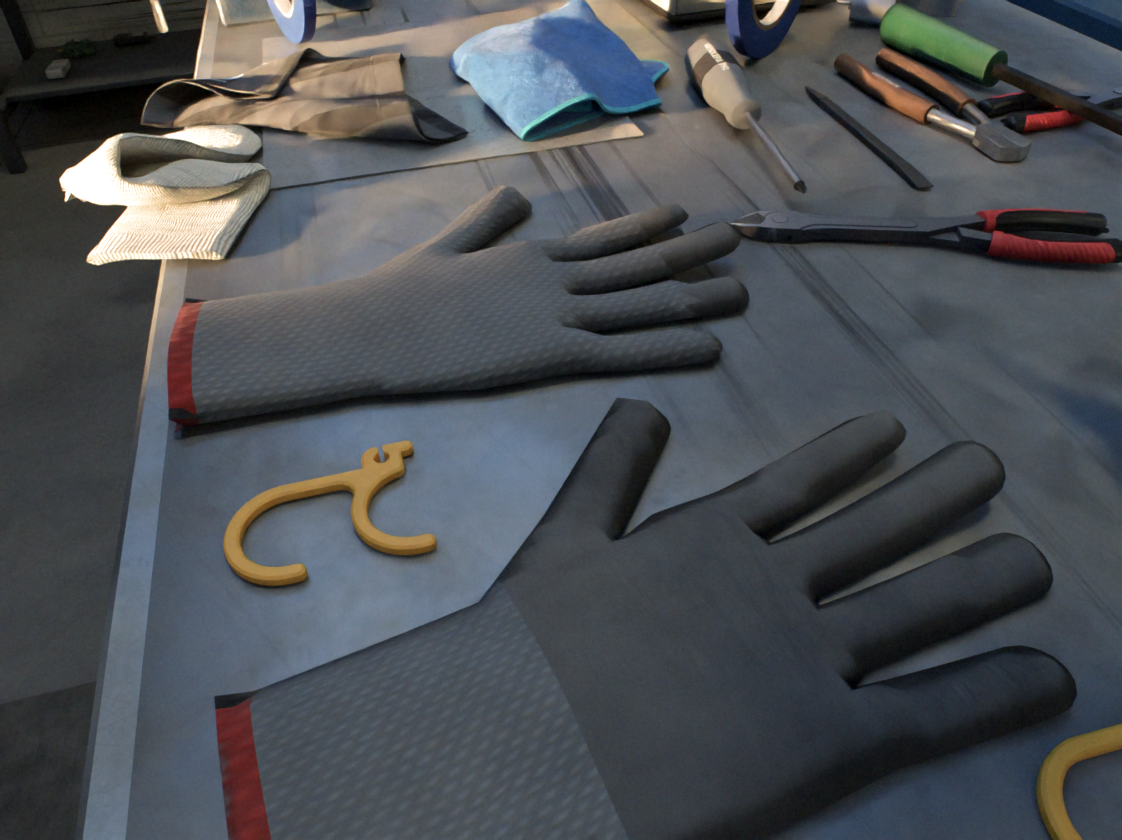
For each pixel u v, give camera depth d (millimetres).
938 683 228
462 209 454
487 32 588
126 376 1788
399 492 298
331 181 484
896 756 216
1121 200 449
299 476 305
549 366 339
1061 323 366
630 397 334
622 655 226
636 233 412
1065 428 316
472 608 253
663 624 235
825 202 452
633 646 229
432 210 454
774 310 377
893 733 217
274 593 266
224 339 341
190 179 437
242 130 522
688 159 495
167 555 279
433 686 223
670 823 202
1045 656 235
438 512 291
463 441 317
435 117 540
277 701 225
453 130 523
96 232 2268
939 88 548
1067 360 346
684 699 218
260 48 666
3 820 1079
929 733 217
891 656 240
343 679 229
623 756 210
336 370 335
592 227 417
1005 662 232
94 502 1513
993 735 221
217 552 279
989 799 212
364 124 511
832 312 375
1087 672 239
